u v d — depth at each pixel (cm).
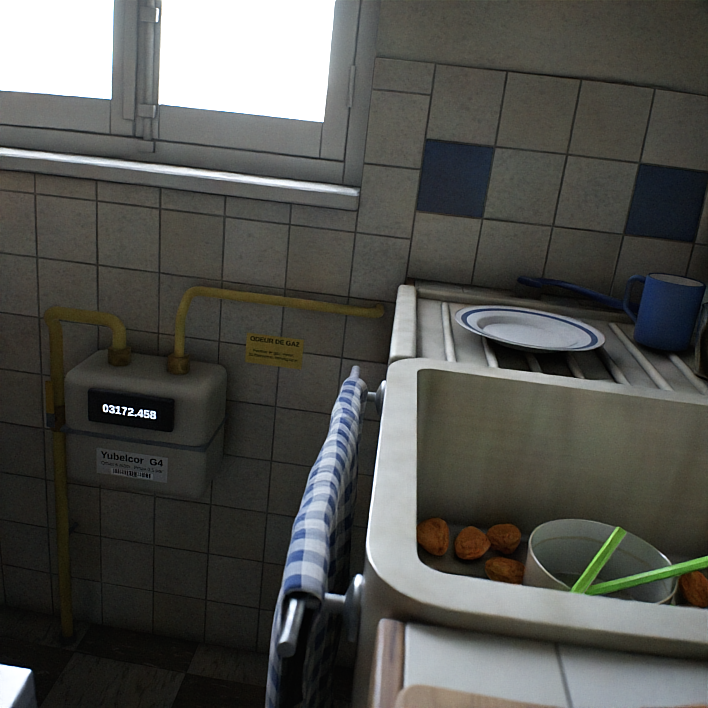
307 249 124.3
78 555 150.6
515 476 79.1
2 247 130.6
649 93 110.4
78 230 127.9
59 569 143.5
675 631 38.6
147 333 132.7
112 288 130.7
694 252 117.1
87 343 134.8
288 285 126.7
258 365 132.2
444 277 123.1
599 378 86.2
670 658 38.1
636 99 110.9
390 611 40.8
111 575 151.2
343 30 122.5
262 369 132.4
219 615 151.3
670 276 100.3
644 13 107.5
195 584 149.4
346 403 74.9
